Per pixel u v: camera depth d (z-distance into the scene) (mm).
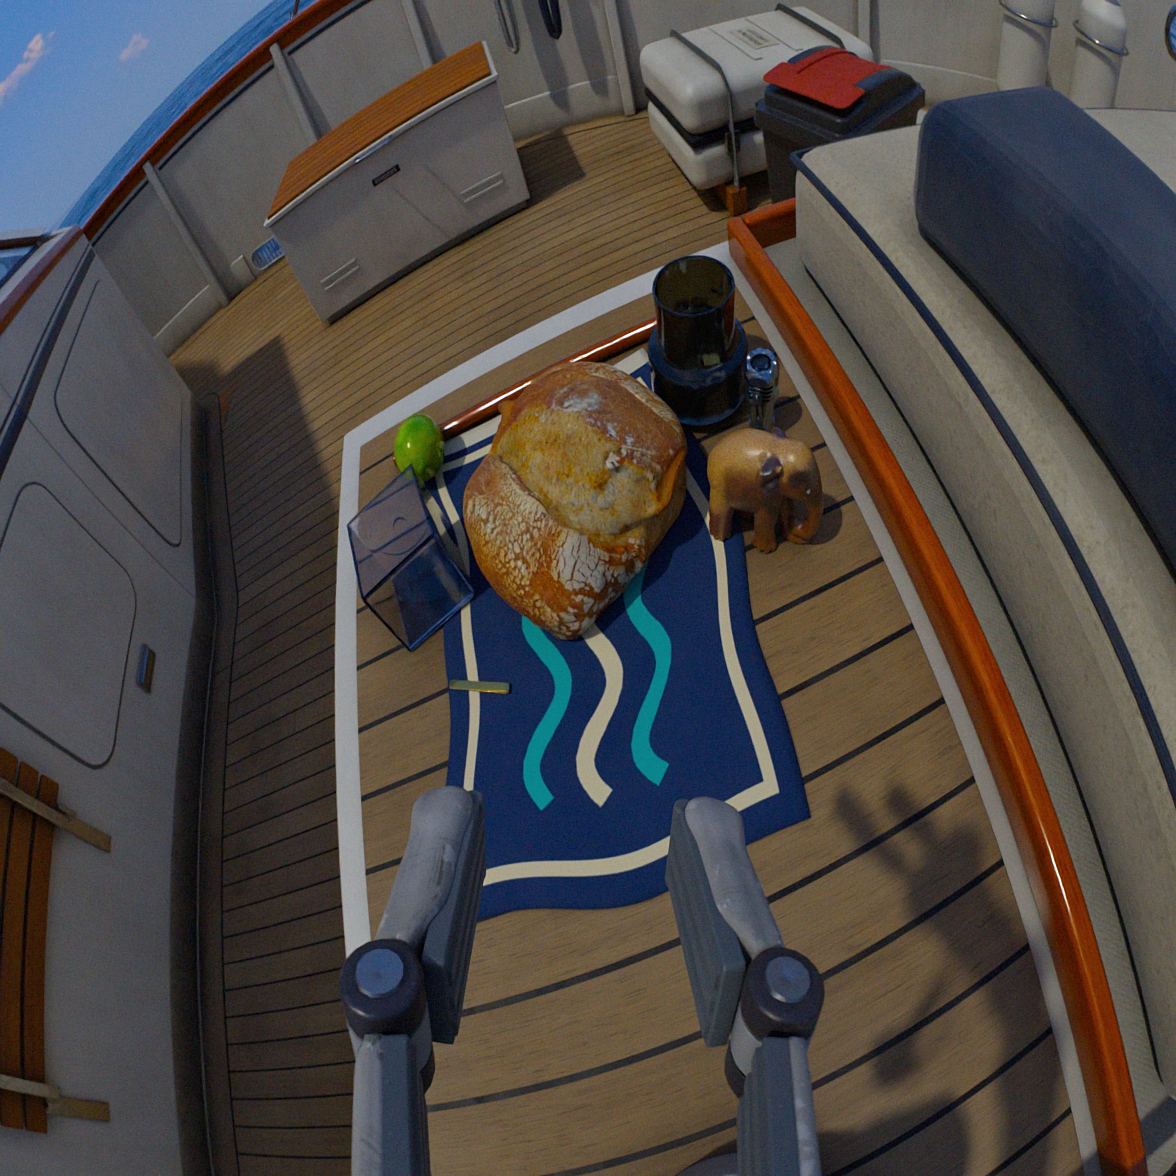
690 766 395
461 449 583
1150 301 194
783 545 445
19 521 801
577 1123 315
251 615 1473
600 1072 327
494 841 409
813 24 1386
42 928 641
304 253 1775
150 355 1716
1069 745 295
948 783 338
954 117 295
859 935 319
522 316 1657
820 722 383
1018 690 344
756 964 71
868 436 424
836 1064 291
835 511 445
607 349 574
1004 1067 252
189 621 1379
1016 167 260
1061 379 279
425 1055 66
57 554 911
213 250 2372
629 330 572
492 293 1758
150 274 2281
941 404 376
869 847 339
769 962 71
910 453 447
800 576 431
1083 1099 222
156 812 1081
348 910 420
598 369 456
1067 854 263
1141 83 1104
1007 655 357
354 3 1736
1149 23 922
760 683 405
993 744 323
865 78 929
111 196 1888
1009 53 1271
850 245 438
